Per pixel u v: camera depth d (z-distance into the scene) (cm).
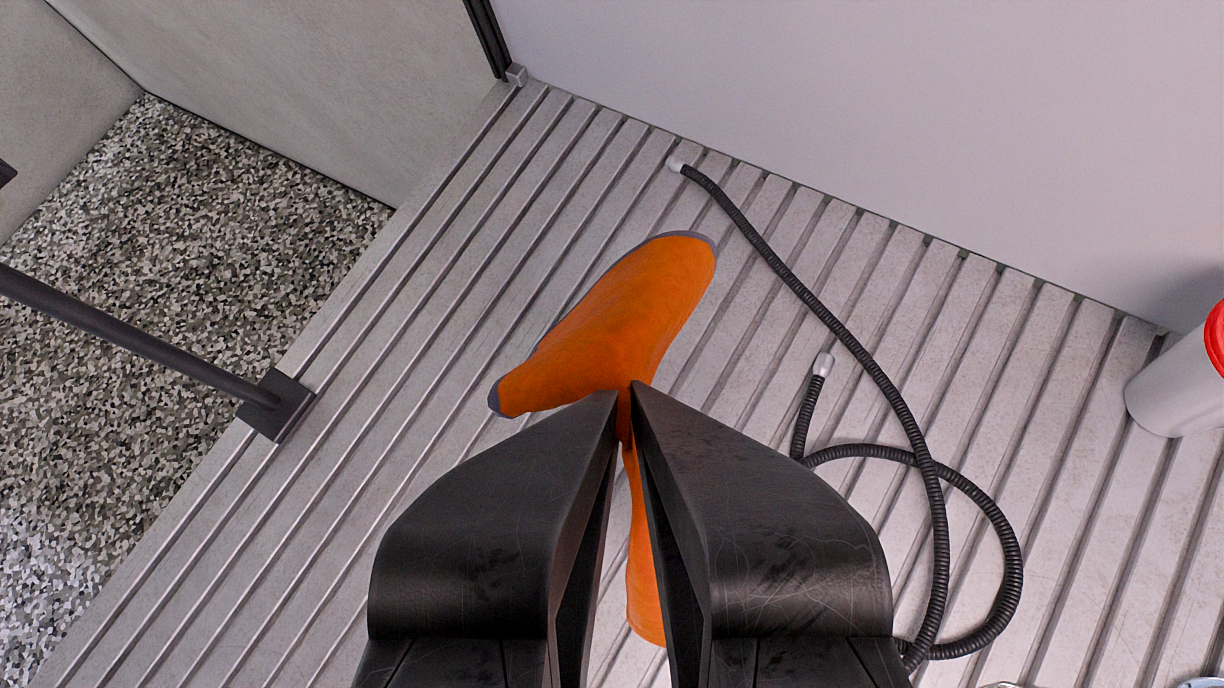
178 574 62.7
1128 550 53.4
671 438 10.5
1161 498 53.3
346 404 67.0
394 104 125.8
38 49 192.1
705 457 9.6
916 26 46.2
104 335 48.0
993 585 52.8
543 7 66.4
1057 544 53.2
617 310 16.0
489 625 7.0
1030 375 58.3
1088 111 44.7
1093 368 58.9
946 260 63.2
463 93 107.8
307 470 64.7
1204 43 37.5
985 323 60.5
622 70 68.3
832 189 66.5
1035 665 50.9
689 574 8.2
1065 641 50.7
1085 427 56.1
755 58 56.9
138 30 168.3
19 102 193.5
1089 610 51.3
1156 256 52.0
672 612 10.5
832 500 8.0
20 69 190.5
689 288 17.8
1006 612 50.9
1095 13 39.2
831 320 61.5
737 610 6.9
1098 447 55.4
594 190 71.8
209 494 66.1
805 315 64.5
